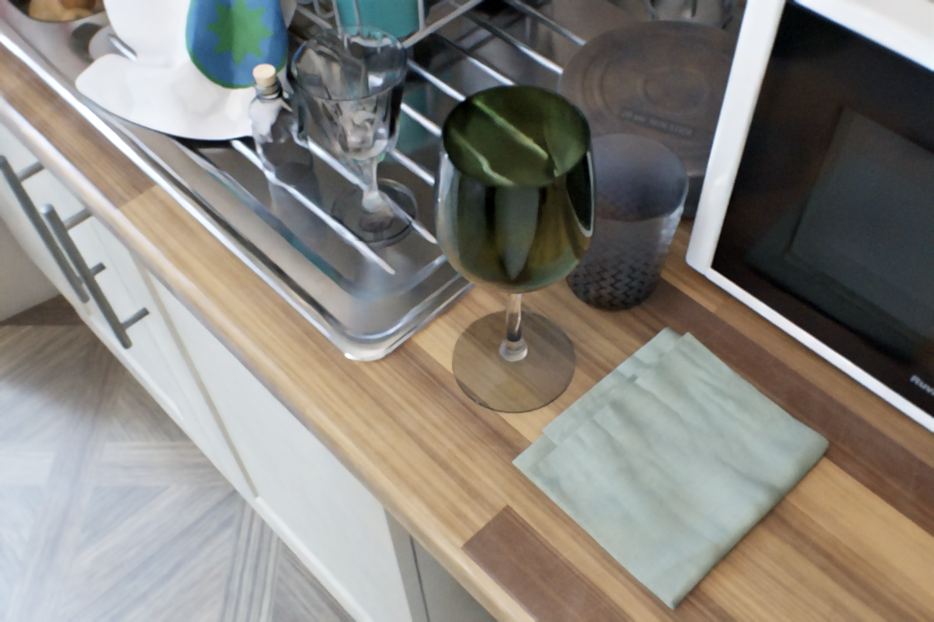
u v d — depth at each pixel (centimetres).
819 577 54.8
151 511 155.8
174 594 147.4
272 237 71.0
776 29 49.2
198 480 158.9
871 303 56.8
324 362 64.6
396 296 67.4
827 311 58.9
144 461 161.3
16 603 147.2
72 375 172.0
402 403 62.5
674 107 72.2
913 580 54.5
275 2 78.4
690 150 69.4
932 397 56.6
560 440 60.2
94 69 79.9
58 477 159.9
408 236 71.6
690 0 82.6
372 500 73.3
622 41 77.0
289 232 71.8
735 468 58.5
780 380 62.7
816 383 62.5
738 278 63.4
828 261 57.4
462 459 59.9
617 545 56.0
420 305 66.8
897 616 53.3
